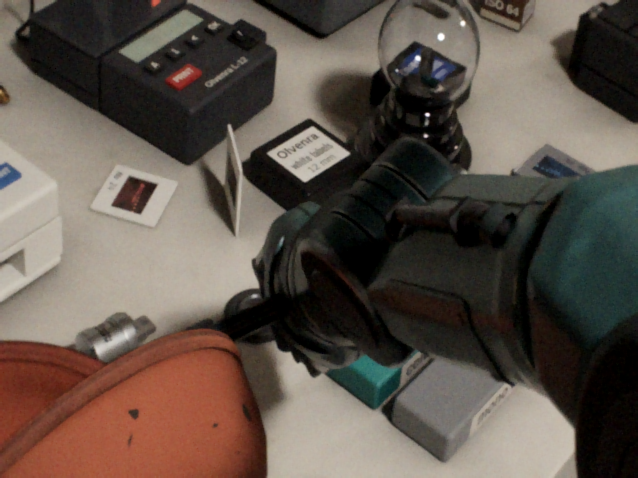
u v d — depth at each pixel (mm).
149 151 974
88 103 1004
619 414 344
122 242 896
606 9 1086
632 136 1061
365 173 551
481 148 1025
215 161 974
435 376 805
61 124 987
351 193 543
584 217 387
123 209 920
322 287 545
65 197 924
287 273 635
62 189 930
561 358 383
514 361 419
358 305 526
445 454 777
